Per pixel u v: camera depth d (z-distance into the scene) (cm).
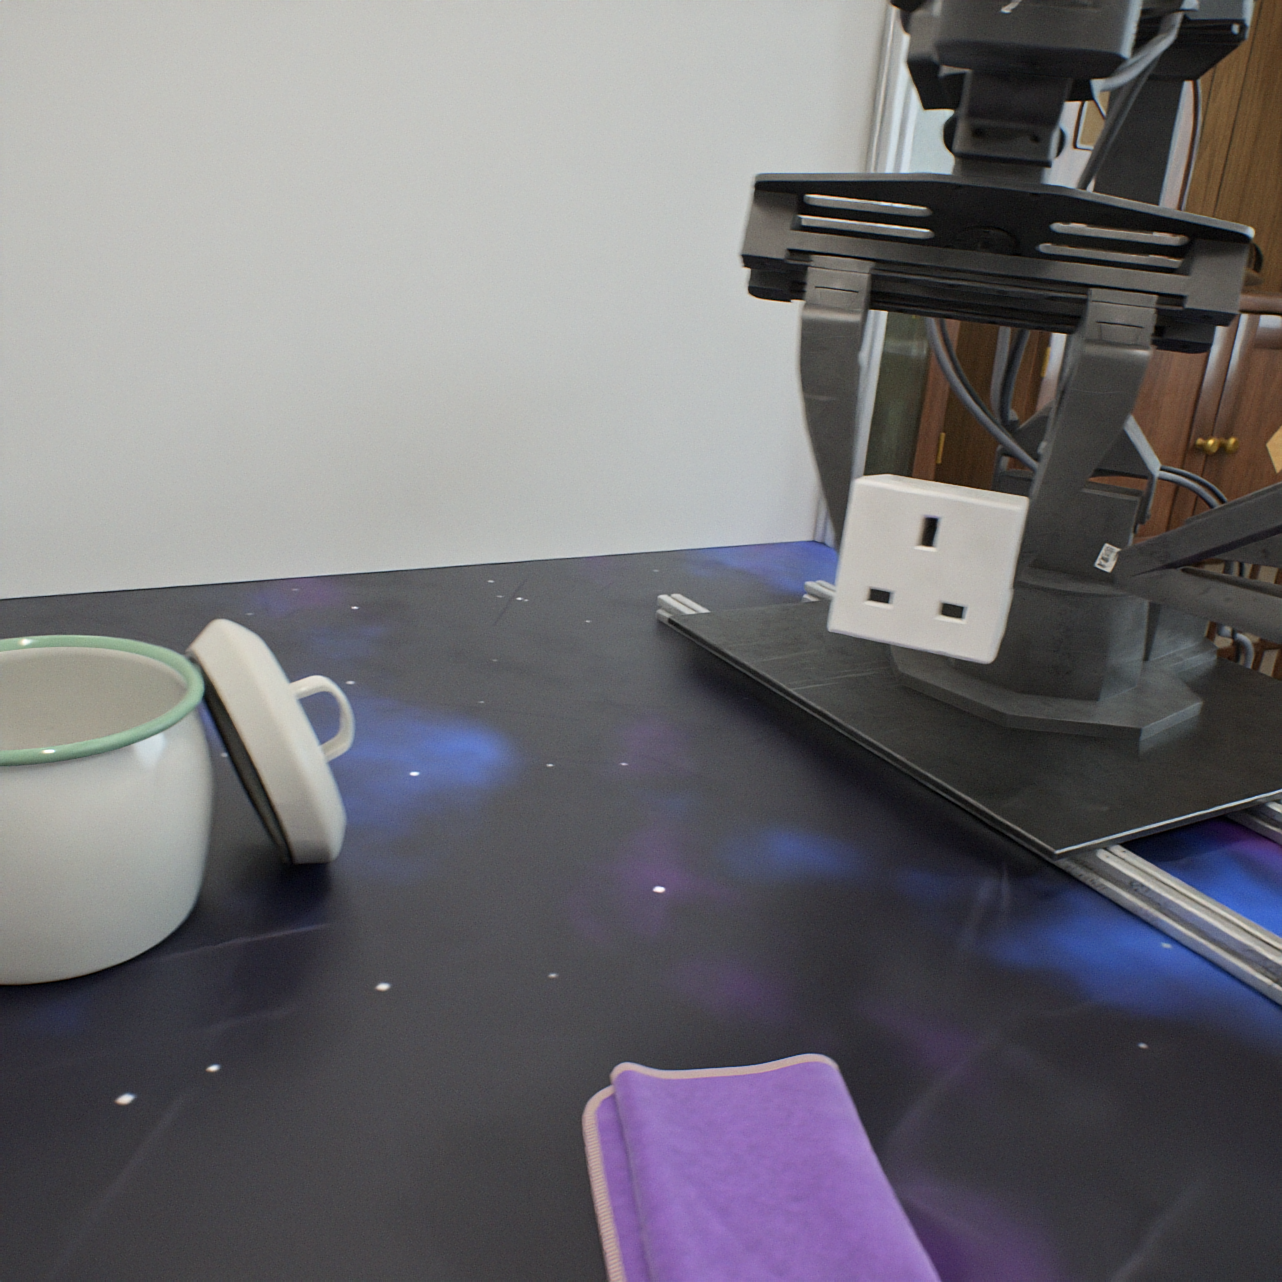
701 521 119.5
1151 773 70.8
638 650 90.9
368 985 49.9
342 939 52.8
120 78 82.4
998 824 63.7
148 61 82.9
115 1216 37.7
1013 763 70.5
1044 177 35.0
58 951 47.1
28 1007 46.7
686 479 117.0
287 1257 36.8
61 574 91.1
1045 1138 44.7
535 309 103.3
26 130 80.7
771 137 109.2
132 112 83.4
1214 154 250.8
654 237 106.7
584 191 102.0
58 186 82.7
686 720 79.1
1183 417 204.5
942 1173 42.5
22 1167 39.2
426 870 58.8
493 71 94.9
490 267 100.1
